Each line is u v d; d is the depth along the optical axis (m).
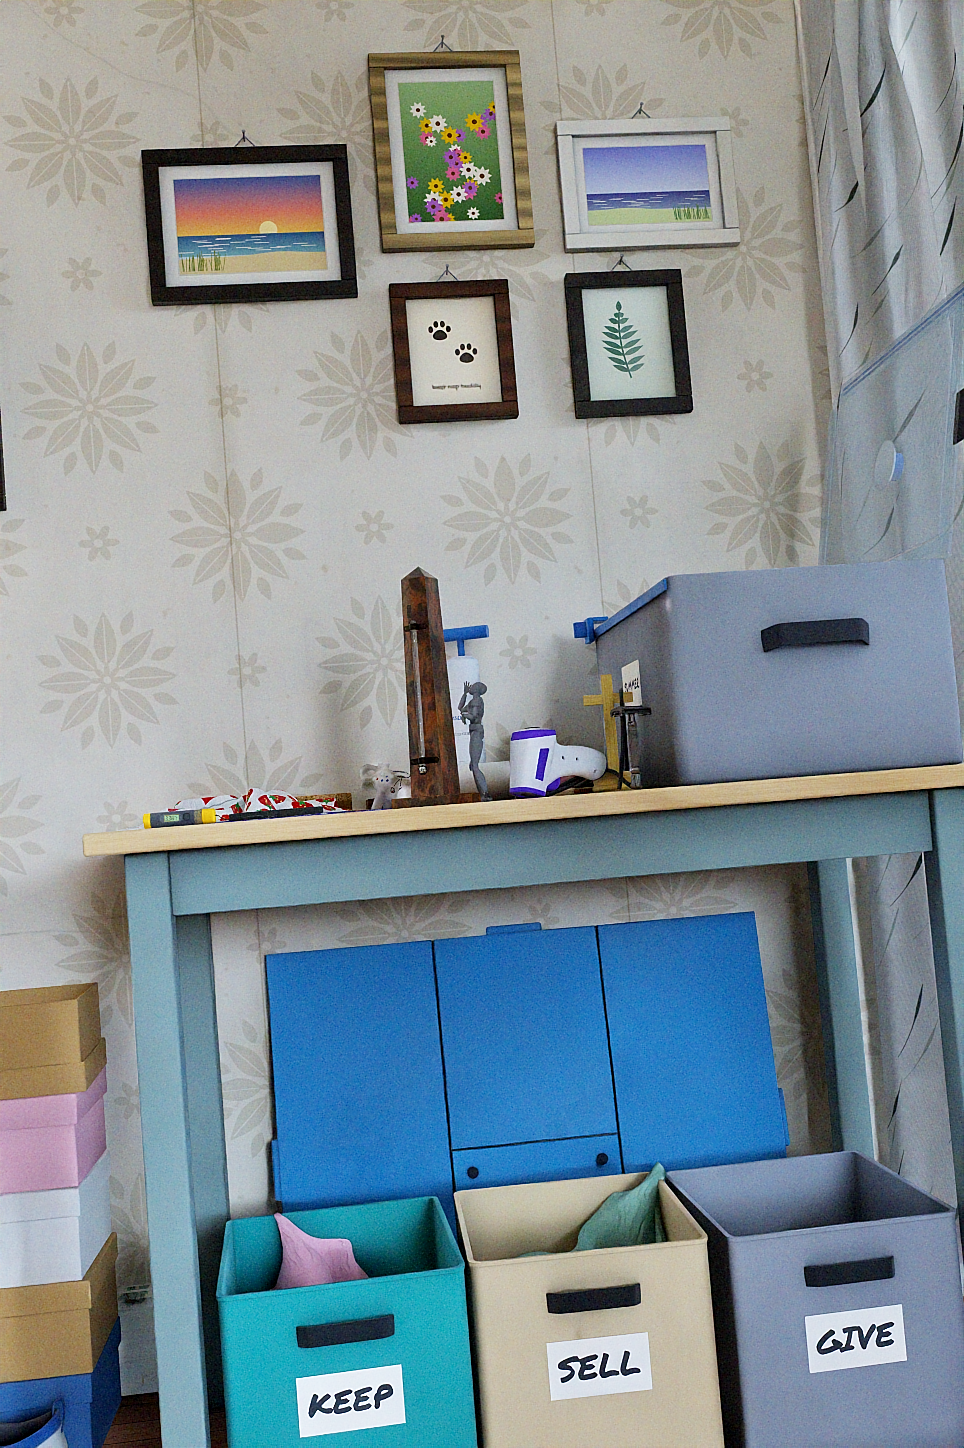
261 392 2.023
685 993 1.997
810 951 2.051
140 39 2.038
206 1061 1.858
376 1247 1.758
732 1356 1.538
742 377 2.097
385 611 2.021
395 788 1.797
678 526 2.072
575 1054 1.966
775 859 1.551
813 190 2.118
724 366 2.095
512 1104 1.944
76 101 2.023
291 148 2.032
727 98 2.123
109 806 1.964
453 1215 1.907
